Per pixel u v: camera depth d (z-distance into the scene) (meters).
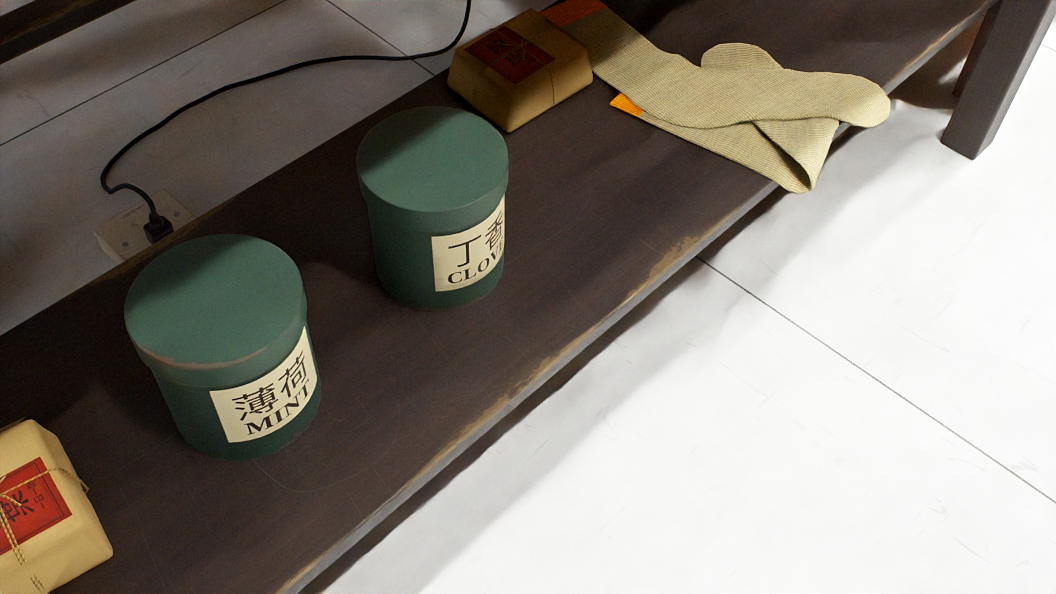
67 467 0.671
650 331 1.048
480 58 0.904
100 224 1.077
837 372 1.022
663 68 0.950
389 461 0.701
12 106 1.237
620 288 0.801
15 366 0.744
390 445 0.709
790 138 0.895
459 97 0.937
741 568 0.891
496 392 0.738
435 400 0.733
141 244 1.061
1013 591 0.884
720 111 0.920
